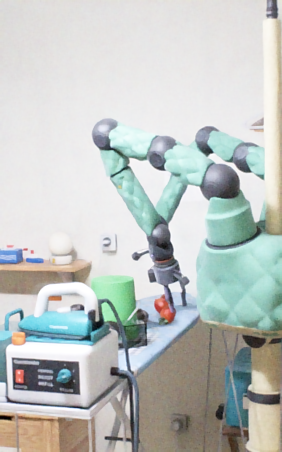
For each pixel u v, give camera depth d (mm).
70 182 3713
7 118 3774
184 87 3500
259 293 2260
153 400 3706
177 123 3528
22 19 3696
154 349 2618
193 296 3488
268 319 2264
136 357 2526
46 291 2233
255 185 3453
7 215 3830
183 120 3518
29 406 2128
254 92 3411
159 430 3714
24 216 3803
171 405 3682
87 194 3693
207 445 3650
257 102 3412
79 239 3730
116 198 3653
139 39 3538
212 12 3428
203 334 3598
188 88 3495
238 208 2285
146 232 2476
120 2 3546
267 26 2336
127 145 2361
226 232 2293
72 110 3671
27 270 3596
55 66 3672
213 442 3640
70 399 2124
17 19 3704
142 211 2460
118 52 3574
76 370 2108
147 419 3726
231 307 2338
